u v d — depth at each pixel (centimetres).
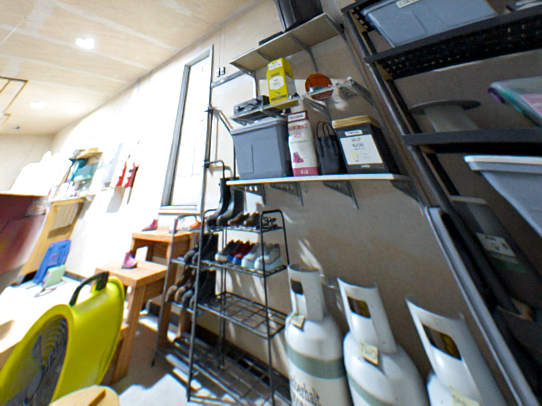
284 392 143.4
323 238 152.7
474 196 122.4
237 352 165.4
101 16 359.6
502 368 76.1
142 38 415.0
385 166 113.9
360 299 113.4
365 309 116.3
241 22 341.2
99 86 593.1
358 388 103.8
